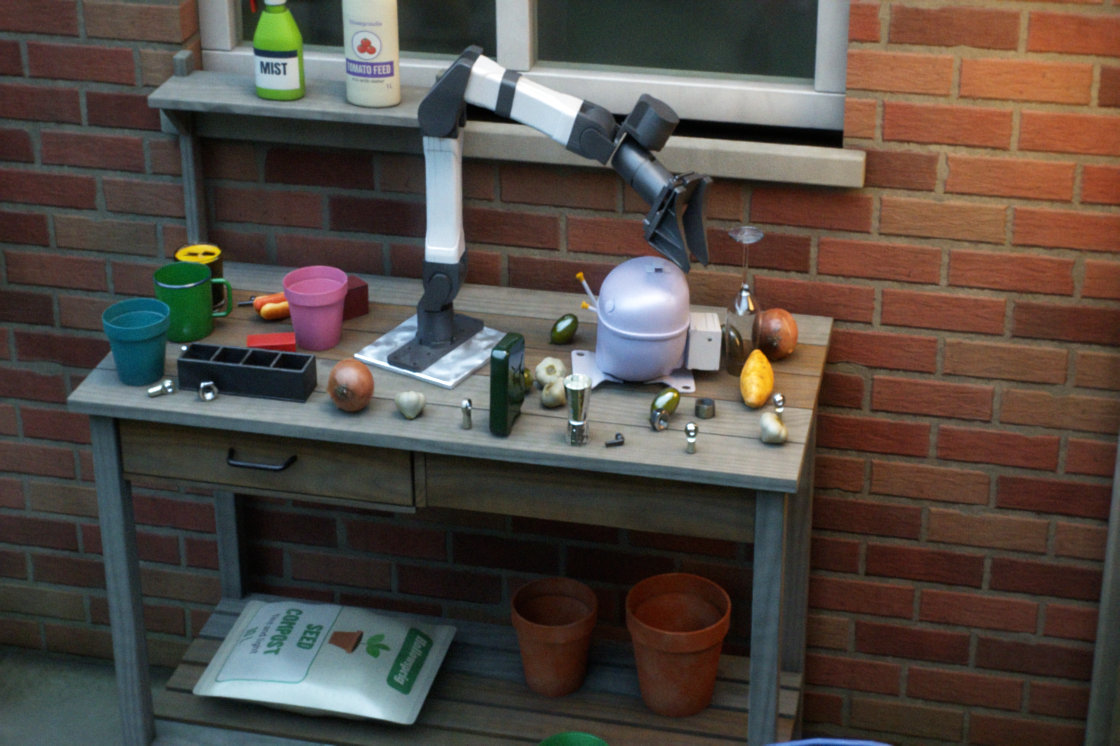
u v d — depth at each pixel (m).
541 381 3.245
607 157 3.151
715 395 3.232
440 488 3.195
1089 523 3.531
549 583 3.703
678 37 4.941
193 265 3.469
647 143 3.140
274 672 3.583
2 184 3.794
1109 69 3.226
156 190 3.721
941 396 3.506
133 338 3.233
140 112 3.667
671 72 3.538
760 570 3.100
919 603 3.669
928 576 3.644
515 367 3.110
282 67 3.411
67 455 3.994
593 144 3.147
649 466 3.045
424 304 3.310
